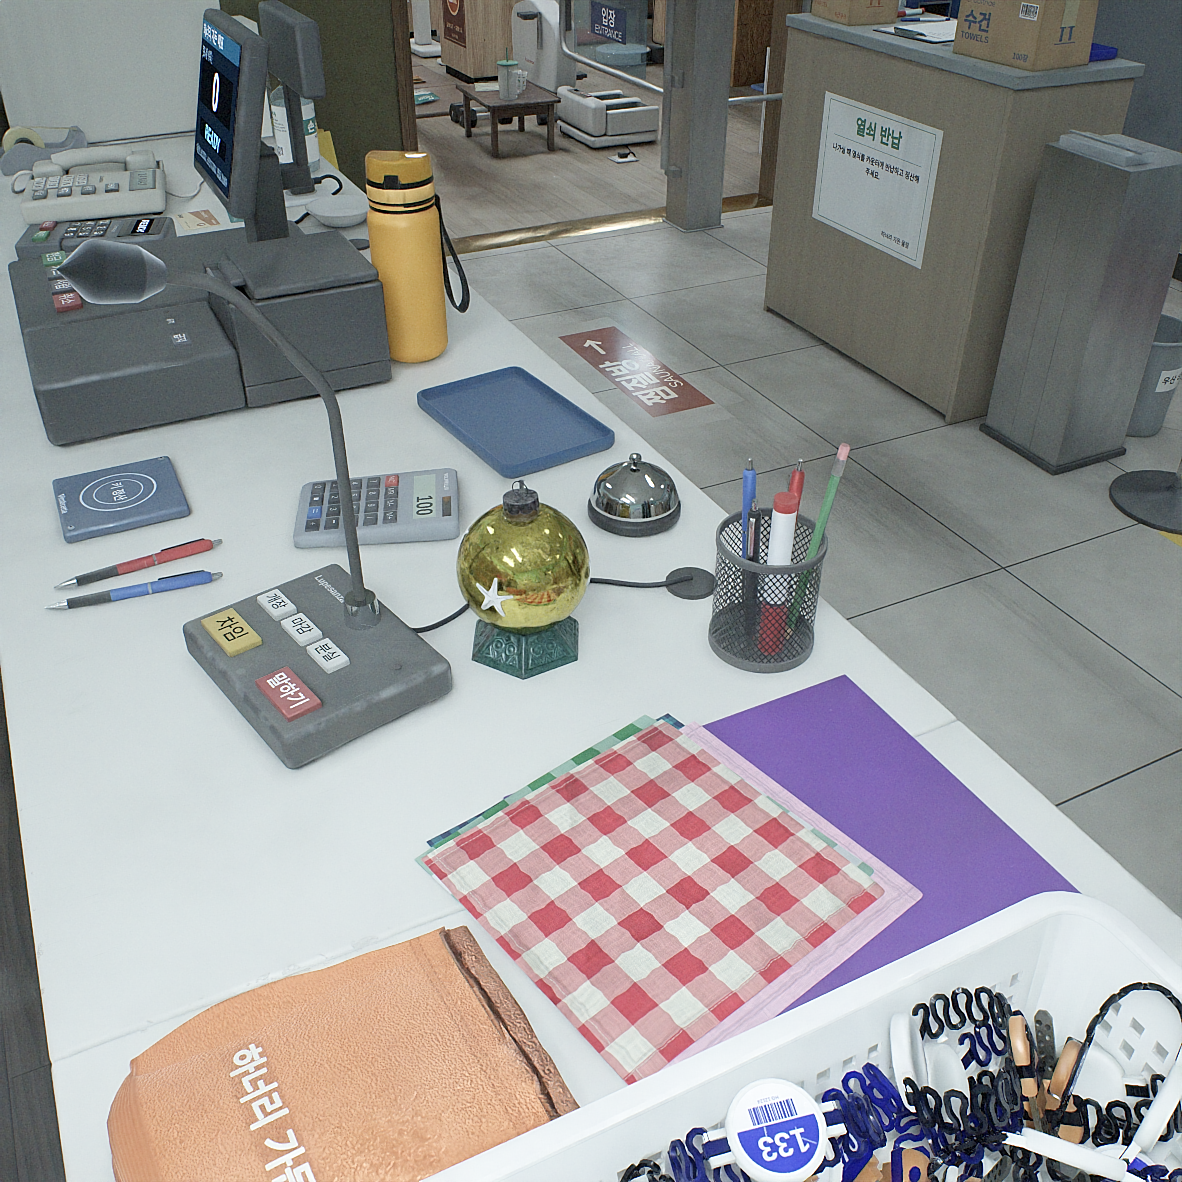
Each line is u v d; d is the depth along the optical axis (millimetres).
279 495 1080
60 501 1046
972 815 747
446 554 999
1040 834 736
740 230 4480
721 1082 483
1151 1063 529
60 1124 573
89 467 1123
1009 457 2989
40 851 720
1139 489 2809
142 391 1153
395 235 1225
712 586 954
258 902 689
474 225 4517
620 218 4579
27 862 713
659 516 1015
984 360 3068
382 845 727
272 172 1329
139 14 2006
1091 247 2629
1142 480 2848
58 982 641
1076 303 2711
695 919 673
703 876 700
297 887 699
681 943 659
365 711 791
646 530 1015
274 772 780
